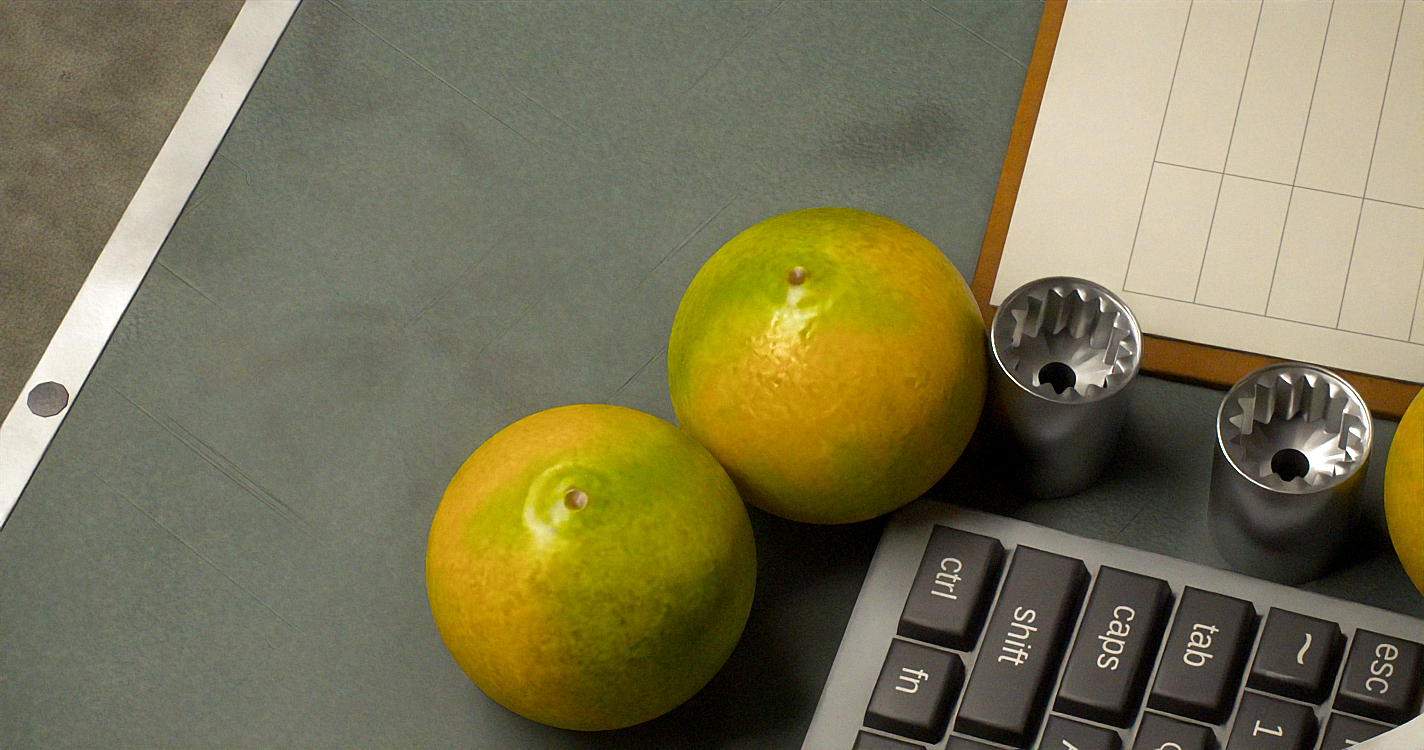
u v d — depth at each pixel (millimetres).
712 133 1016
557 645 882
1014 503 957
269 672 942
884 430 908
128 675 944
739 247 925
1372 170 996
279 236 1006
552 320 989
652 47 1031
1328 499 911
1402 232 986
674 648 887
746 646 940
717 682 936
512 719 933
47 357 989
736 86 1023
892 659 915
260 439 975
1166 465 960
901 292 911
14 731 937
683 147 1014
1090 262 986
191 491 969
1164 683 905
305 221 1008
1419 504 895
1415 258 982
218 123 1023
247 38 1037
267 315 994
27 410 982
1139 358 928
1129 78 1014
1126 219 992
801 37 1030
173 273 1001
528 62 1030
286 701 938
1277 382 927
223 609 952
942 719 911
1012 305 934
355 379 983
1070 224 992
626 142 1016
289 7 1041
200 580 956
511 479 889
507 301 993
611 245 1000
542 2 1040
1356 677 902
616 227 1003
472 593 888
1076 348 948
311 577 955
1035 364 945
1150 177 998
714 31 1032
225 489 968
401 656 943
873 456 910
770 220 932
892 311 908
